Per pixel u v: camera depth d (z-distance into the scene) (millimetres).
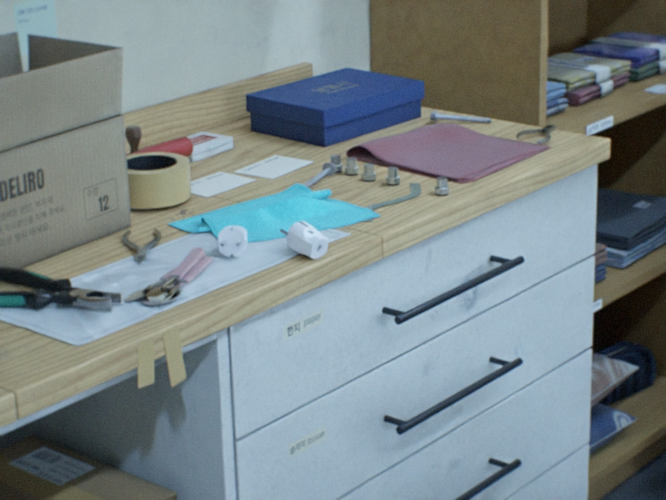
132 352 1730
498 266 2237
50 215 1982
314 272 1950
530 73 2680
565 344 2505
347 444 2102
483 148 2404
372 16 2864
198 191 2243
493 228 2277
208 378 1894
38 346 1725
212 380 1890
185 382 1923
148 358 1751
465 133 2464
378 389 2133
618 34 3305
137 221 2127
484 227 2258
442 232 2179
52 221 1987
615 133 3446
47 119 1945
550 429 2520
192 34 2531
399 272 2118
